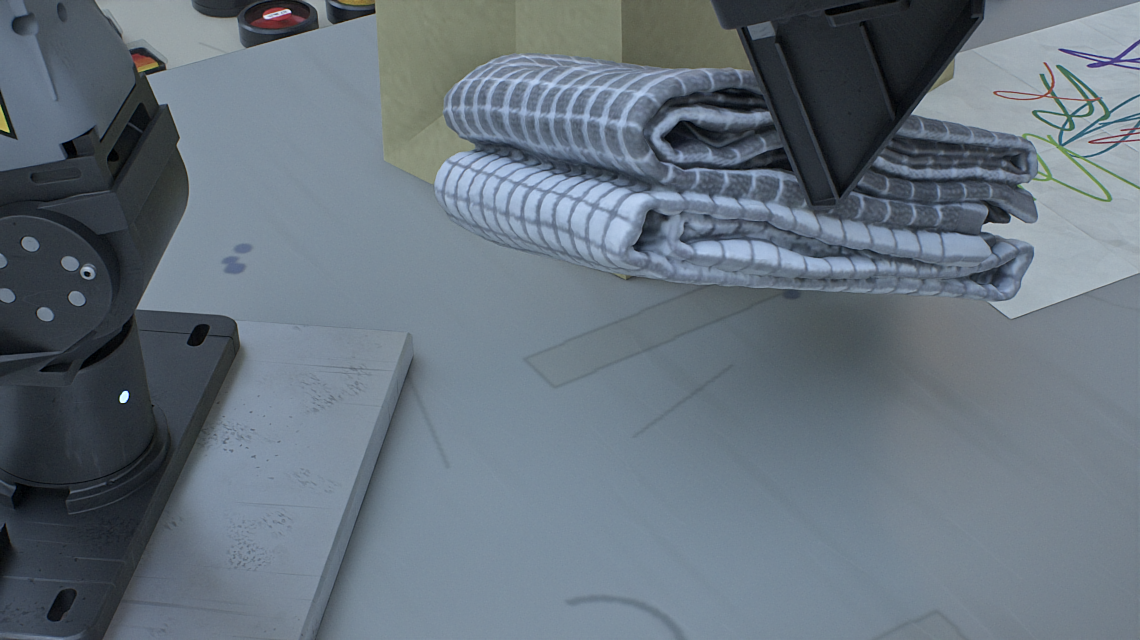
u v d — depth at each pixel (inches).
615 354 29.77
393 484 27.11
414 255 32.28
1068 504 26.61
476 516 26.50
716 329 30.33
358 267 31.97
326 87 37.56
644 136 22.03
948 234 24.38
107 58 22.81
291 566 24.88
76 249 22.41
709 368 29.43
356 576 25.47
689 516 26.46
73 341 23.25
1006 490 26.88
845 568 25.53
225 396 28.05
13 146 21.94
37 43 21.49
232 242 32.68
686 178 22.23
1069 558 25.66
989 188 24.57
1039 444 27.76
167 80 37.88
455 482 27.13
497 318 30.65
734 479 27.14
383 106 34.32
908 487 26.95
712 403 28.67
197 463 26.72
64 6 22.30
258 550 25.15
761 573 25.46
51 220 22.21
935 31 20.82
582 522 26.37
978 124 36.00
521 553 25.84
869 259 23.90
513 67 25.48
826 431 28.06
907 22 20.81
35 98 21.64
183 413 27.07
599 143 22.52
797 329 30.31
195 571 24.81
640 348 29.90
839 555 25.75
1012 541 25.96
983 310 30.72
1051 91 37.11
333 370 28.58
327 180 34.45
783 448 27.73
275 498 26.06
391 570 25.57
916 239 24.05
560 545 25.97
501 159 25.50
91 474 25.19
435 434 28.08
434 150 33.91
